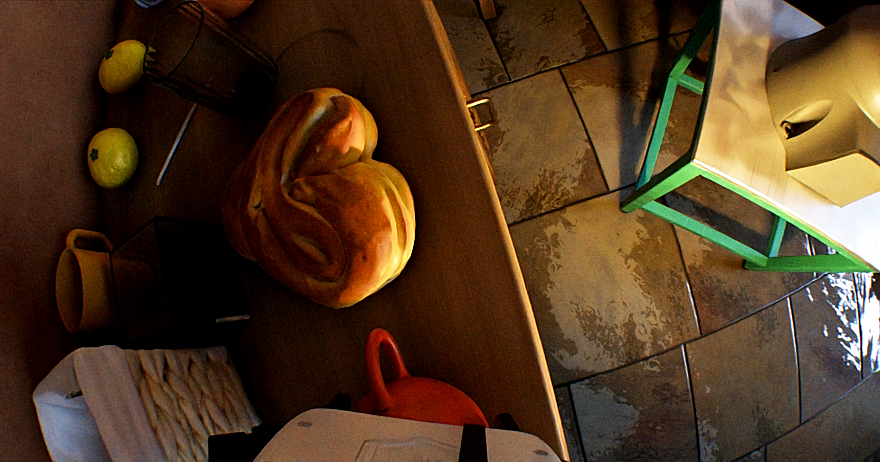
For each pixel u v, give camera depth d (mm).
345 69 283
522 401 221
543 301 939
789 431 667
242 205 238
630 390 845
